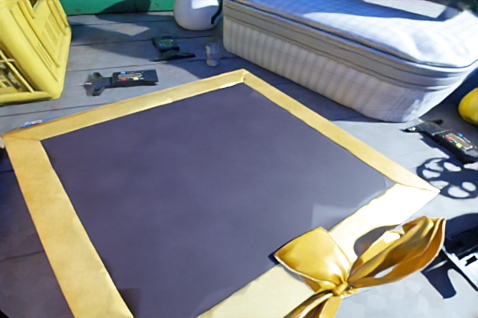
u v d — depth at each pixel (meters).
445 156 0.328
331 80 0.372
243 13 0.403
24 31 0.285
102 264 0.152
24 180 0.189
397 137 0.352
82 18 0.573
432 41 0.292
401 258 0.160
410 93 0.319
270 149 0.229
